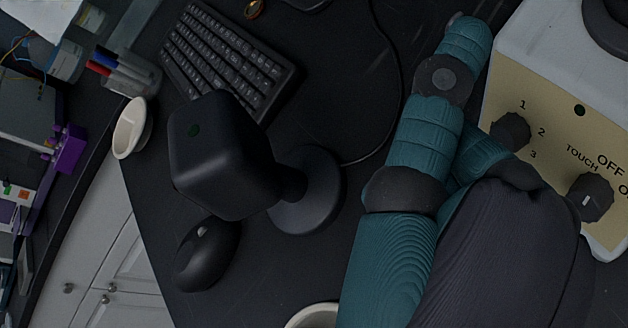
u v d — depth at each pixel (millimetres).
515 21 174
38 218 919
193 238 383
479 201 81
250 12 505
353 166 336
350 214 323
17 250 963
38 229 894
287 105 410
